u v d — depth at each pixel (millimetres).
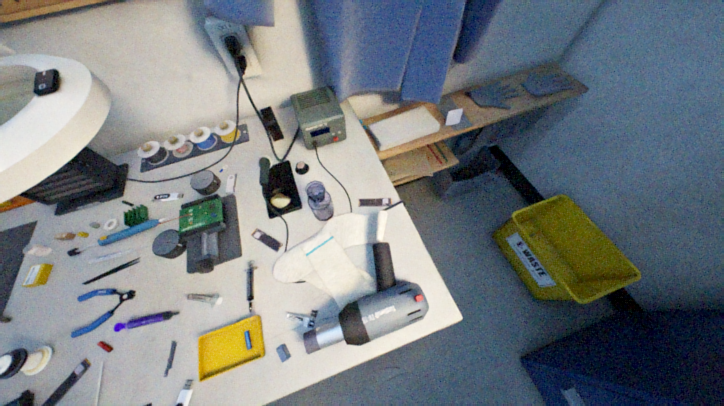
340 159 575
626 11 721
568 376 739
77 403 367
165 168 594
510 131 987
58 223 532
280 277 428
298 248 461
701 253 736
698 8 601
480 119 801
